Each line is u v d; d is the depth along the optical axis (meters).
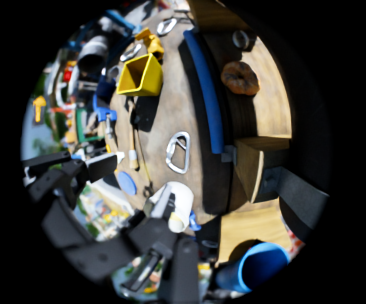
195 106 0.187
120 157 0.316
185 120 0.203
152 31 0.141
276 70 0.076
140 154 0.282
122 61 0.220
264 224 0.118
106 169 0.071
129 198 0.406
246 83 0.111
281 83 0.083
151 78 0.139
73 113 0.725
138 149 0.279
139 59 0.116
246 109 0.147
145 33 0.093
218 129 0.157
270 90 0.107
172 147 0.217
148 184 0.305
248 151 0.092
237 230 0.145
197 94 0.177
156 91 0.175
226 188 0.205
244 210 0.197
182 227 0.174
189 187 0.244
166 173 0.261
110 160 0.073
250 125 0.152
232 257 0.080
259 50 0.073
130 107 0.235
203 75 0.137
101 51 0.107
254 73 0.098
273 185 0.055
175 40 0.141
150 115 0.233
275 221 0.103
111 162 0.076
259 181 0.067
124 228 0.187
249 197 0.081
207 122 0.187
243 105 0.147
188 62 0.158
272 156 0.058
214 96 0.144
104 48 0.110
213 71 0.147
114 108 0.286
